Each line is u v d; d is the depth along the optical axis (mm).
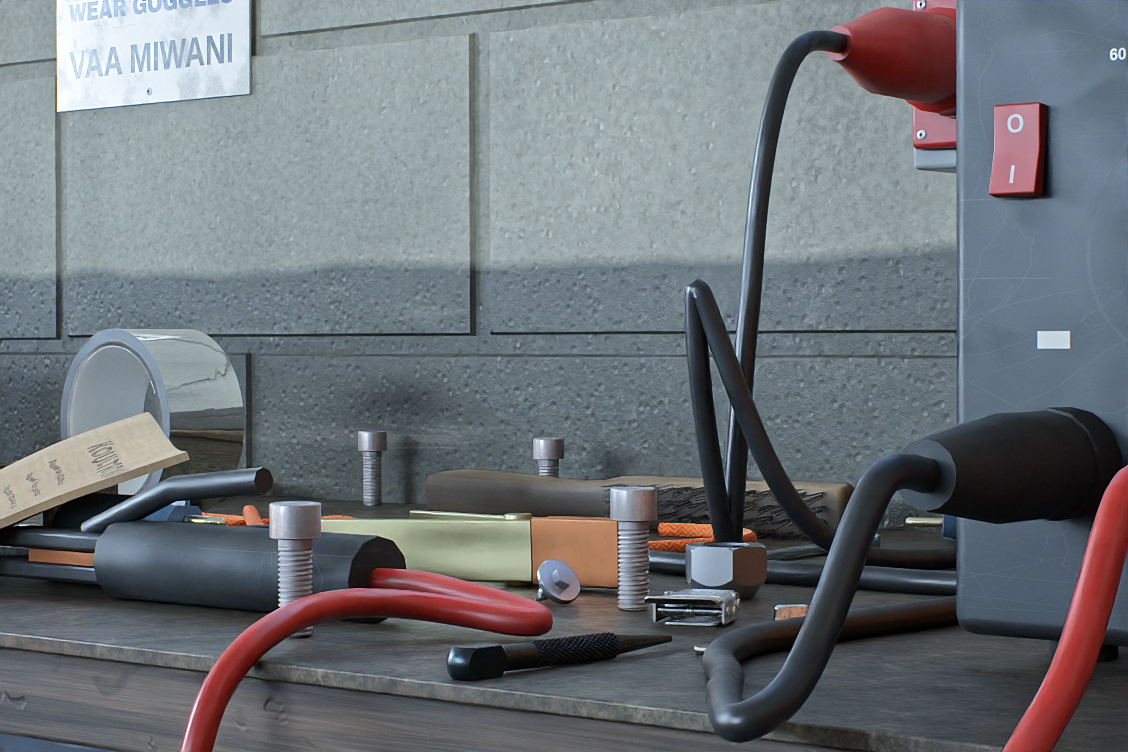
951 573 990
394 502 1579
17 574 1012
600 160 1471
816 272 1375
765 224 1100
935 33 1179
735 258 1410
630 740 706
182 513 1030
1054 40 752
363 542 893
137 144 1730
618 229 1463
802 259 1381
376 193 1585
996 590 767
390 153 1577
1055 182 752
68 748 909
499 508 1397
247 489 937
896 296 1343
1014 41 761
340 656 805
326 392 1617
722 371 1070
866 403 1355
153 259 1721
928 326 1330
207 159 1685
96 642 846
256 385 1662
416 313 1565
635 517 934
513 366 1515
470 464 1538
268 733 800
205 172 1686
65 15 1773
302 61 1626
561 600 961
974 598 772
